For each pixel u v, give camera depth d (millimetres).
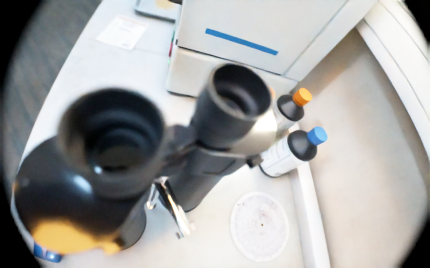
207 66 432
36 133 350
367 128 387
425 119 239
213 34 365
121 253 316
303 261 425
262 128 178
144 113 102
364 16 351
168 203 210
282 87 502
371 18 336
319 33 369
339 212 418
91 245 94
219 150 150
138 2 645
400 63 282
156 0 691
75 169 65
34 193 94
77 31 1489
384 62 310
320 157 497
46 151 106
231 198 439
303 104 417
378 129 363
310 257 409
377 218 335
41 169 101
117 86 87
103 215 103
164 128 87
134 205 112
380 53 317
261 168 494
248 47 394
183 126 128
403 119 319
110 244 102
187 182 255
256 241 408
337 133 458
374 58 384
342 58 467
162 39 605
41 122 363
